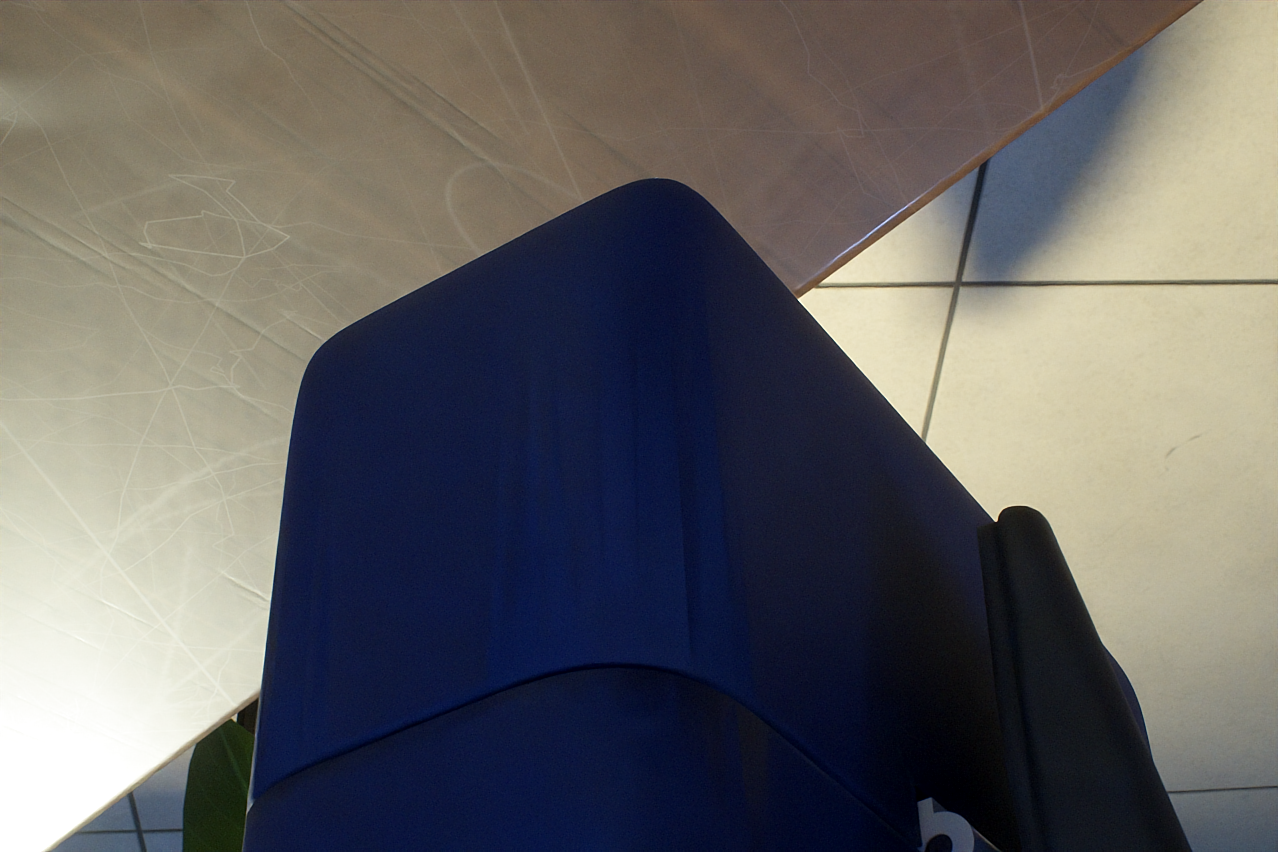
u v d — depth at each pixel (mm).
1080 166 1216
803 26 229
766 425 87
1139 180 1228
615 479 78
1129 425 1388
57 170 236
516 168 241
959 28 231
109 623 296
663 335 84
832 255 255
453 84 231
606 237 87
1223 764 1708
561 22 226
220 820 817
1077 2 230
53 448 269
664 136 239
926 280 1274
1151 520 1464
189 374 261
